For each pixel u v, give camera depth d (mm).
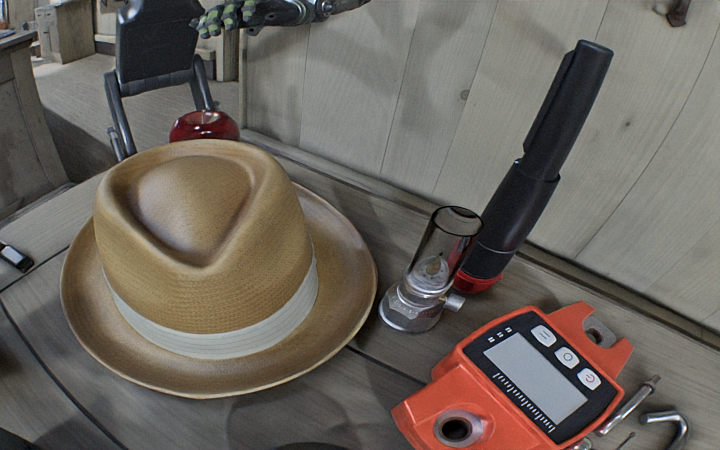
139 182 267
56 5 2434
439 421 207
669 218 811
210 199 252
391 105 1088
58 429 177
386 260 360
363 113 1160
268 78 1263
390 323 297
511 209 247
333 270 341
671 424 220
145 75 906
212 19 400
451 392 210
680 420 213
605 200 903
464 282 313
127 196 255
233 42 2346
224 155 308
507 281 353
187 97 2317
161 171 270
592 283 1026
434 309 280
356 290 320
